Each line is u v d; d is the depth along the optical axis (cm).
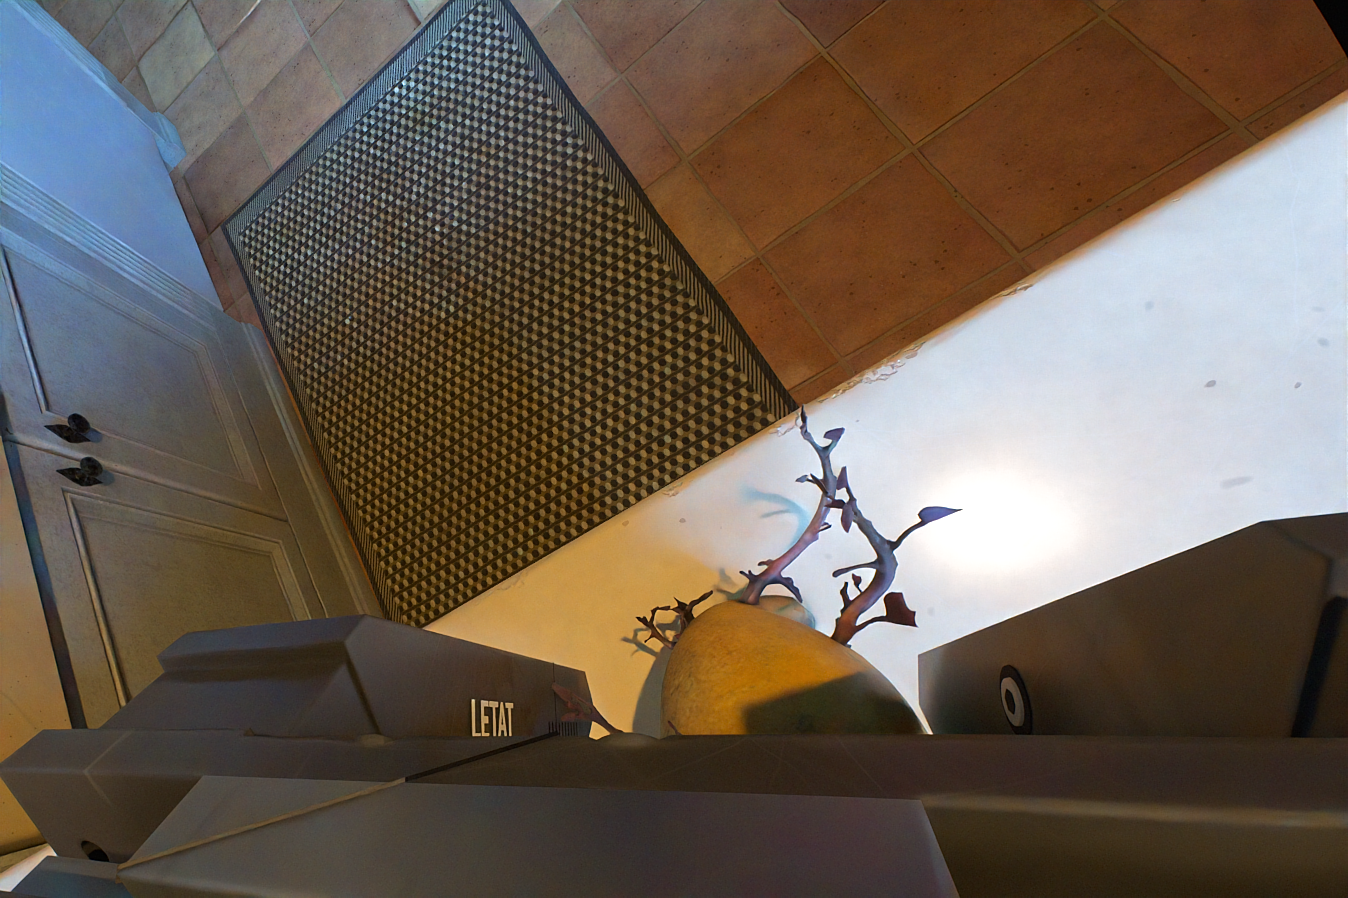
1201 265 13.0
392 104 136.9
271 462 121.1
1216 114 80.8
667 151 109.7
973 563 13.9
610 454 107.8
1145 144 82.9
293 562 108.3
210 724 5.7
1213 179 13.2
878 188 95.1
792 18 103.7
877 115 96.7
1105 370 13.4
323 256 140.7
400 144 134.7
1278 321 12.4
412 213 131.4
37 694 55.4
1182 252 13.1
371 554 126.6
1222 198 13.0
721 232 104.2
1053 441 13.6
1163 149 82.1
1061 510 13.4
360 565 127.8
